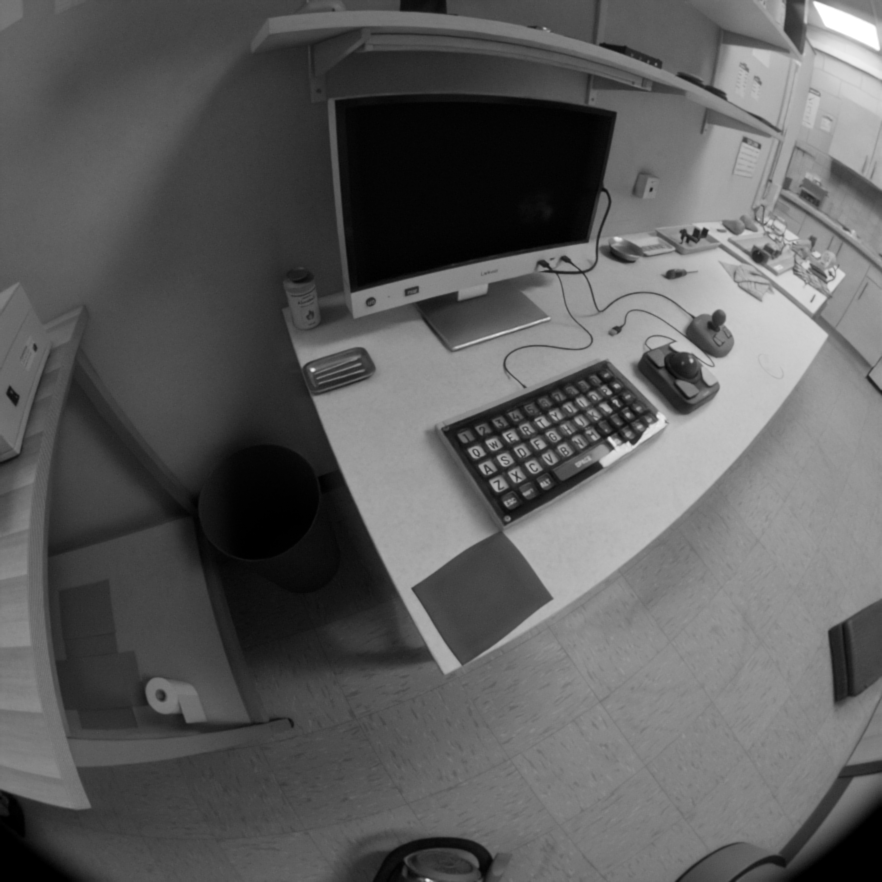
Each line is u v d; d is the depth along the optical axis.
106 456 0.730
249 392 0.843
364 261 0.552
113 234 0.470
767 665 0.709
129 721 0.474
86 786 0.318
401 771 0.640
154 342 0.639
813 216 1.833
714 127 0.906
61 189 0.365
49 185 0.346
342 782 0.600
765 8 0.357
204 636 0.703
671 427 0.557
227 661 0.669
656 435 0.529
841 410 1.533
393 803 0.562
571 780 0.590
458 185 0.531
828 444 1.359
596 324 0.736
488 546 0.431
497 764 0.653
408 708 0.782
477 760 0.666
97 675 0.534
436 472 0.503
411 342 0.679
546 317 0.727
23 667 0.130
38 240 0.385
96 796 0.306
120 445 0.736
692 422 0.563
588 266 0.904
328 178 0.609
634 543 0.425
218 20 0.330
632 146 0.841
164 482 0.804
